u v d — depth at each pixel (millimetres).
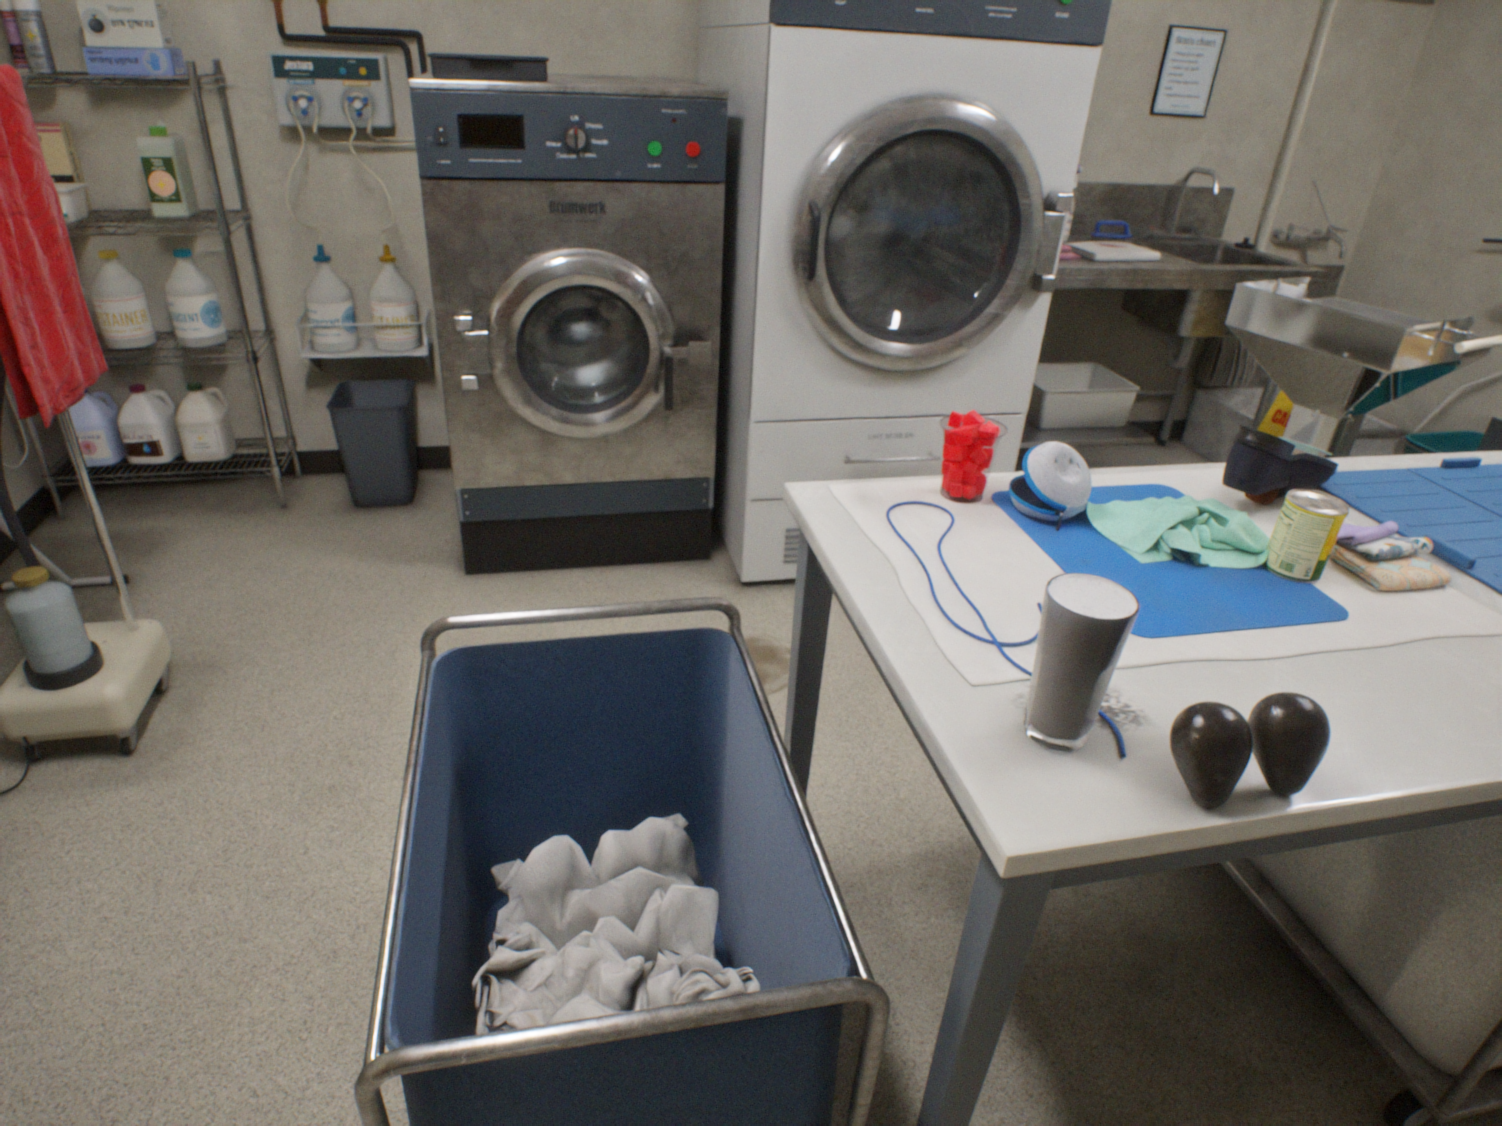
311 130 2908
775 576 2859
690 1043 880
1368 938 1482
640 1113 916
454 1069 819
